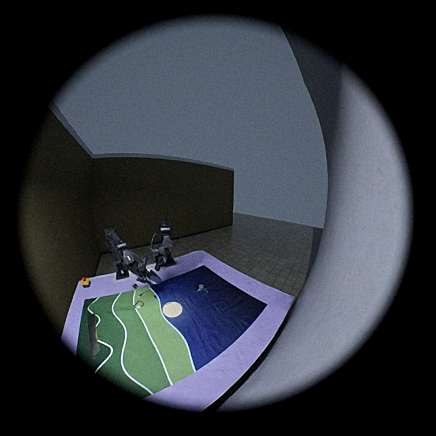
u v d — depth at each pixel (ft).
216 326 1.371
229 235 14.001
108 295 1.453
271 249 9.902
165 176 10.520
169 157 10.391
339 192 0.822
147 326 1.133
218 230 15.914
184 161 11.607
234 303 1.926
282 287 5.004
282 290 4.772
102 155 5.901
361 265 0.206
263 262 7.911
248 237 13.242
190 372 0.482
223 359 0.721
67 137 1.549
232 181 17.295
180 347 0.886
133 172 8.314
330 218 1.253
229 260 8.497
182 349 0.855
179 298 2.012
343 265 0.415
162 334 1.061
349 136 0.328
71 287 1.537
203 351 0.861
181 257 3.807
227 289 2.373
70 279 1.682
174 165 10.937
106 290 1.562
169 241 2.050
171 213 11.578
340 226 0.699
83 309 0.740
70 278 1.707
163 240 2.010
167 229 2.223
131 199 8.612
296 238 11.936
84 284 1.260
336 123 0.490
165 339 0.977
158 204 10.494
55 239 1.435
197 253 4.162
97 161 5.706
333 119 0.527
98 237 6.609
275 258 8.270
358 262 0.241
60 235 1.794
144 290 2.027
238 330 1.258
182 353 0.782
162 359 0.603
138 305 1.545
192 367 0.566
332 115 0.508
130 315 1.229
